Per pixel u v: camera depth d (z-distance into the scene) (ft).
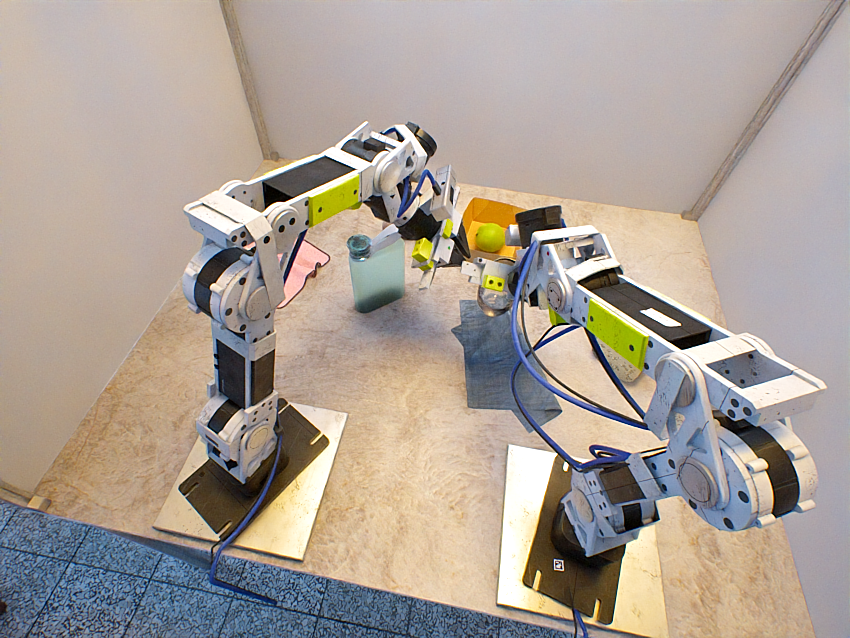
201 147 3.197
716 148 3.339
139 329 2.886
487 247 3.364
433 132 3.663
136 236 2.724
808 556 2.153
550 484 2.340
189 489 2.278
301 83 3.542
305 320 3.031
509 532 2.223
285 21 3.197
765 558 2.235
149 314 2.956
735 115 3.133
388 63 3.294
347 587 4.155
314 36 3.241
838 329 2.203
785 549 2.263
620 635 2.023
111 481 2.355
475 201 3.572
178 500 2.263
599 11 2.802
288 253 1.564
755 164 3.109
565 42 2.973
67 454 2.433
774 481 1.076
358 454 2.486
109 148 2.422
